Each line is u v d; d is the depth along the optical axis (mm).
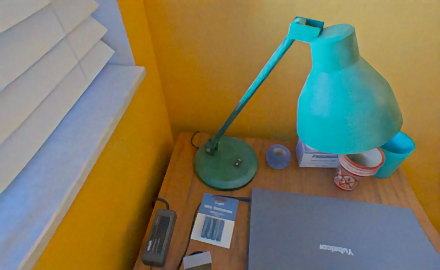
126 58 542
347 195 620
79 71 443
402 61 567
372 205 577
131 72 531
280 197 597
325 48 335
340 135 361
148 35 606
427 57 556
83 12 422
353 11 510
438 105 633
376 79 348
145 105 623
